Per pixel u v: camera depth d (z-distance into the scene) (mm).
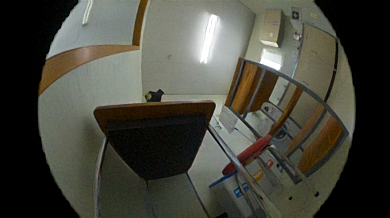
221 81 2666
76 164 79
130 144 314
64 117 73
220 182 574
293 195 172
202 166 969
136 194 444
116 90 507
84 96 177
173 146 430
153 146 375
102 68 289
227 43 1991
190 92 2486
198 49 1869
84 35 512
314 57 501
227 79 2707
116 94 510
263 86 740
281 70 1499
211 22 1486
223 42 1944
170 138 385
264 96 860
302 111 896
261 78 538
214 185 647
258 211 293
